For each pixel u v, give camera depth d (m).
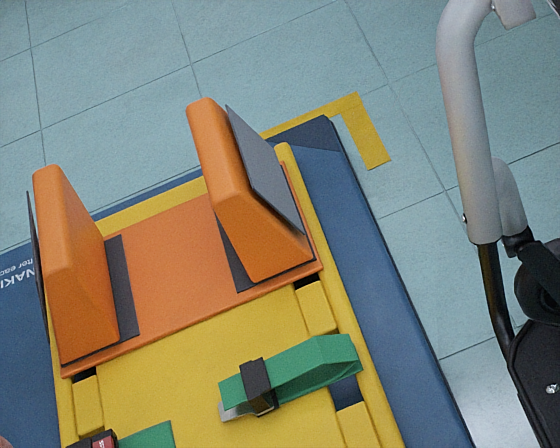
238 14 2.416
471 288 1.726
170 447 1.603
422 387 1.596
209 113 1.782
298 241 1.719
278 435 1.560
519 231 1.503
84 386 1.739
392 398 1.600
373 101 2.087
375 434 1.513
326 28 2.282
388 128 2.025
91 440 1.631
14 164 2.319
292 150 2.019
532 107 1.942
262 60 2.280
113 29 2.536
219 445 1.581
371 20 2.252
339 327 1.656
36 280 1.682
